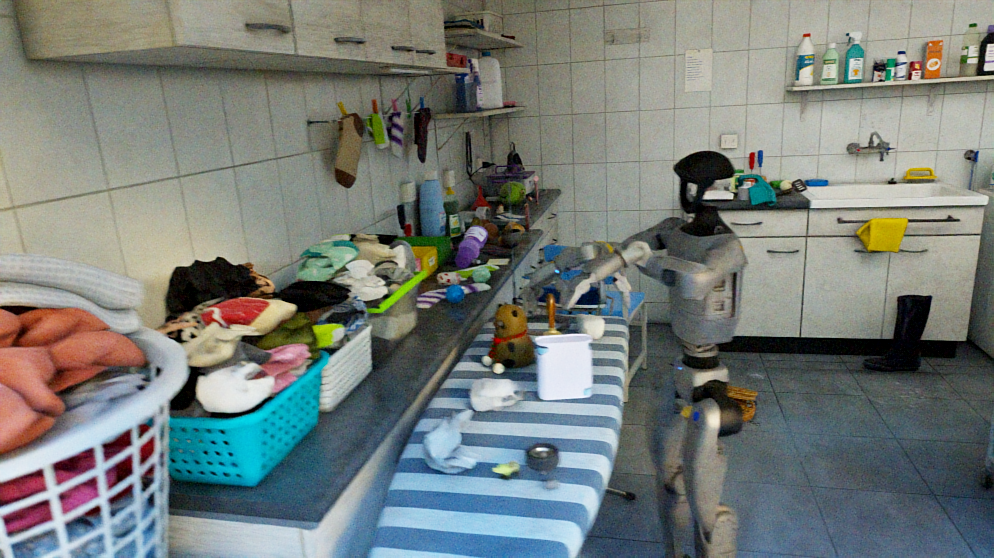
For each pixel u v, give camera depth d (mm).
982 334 3560
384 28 1807
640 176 4100
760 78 3800
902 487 2461
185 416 1025
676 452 1935
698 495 1703
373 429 1245
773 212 3471
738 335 3692
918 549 2137
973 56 3389
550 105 4105
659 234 1869
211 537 1088
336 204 2203
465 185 3695
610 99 4016
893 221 3280
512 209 3540
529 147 4205
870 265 3436
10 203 1090
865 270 3448
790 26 3695
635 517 2383
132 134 1343
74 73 1209
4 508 653
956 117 3636
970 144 3657
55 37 1090
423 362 1550
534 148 4199
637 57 3917
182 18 1037
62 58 1131
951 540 2169
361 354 1451
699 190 1601
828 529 2258
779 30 3712
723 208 3495
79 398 844
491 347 1626
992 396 3100
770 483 2538
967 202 3232
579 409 1392
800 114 3805
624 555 2193
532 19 3990
